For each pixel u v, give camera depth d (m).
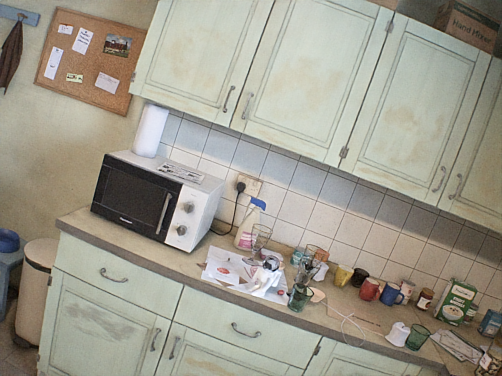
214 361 1.415
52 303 1.462
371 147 1.500
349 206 1.861
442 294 1.781
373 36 1.430
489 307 1.855
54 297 1.456
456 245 1.828
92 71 1.898
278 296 1.450
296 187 1.876
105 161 1.498
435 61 1.417
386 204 1.839
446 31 1.447
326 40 1.456
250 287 1.417
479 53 1.387
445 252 1.840
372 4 1.410
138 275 1.391
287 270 1.743
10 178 2.062
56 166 2.013
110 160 1.495
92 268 1.410
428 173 1.489
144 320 1.420
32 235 2.101
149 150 1.683
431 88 1.436
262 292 1.375
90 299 1.441
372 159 1.507
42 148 2.007
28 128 2.000
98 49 1.877
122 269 1.395
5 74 1.894
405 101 1.457
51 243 1.844
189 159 1.914
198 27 1.503
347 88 1.480
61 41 1.892
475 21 1.434
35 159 2.023
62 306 1.460
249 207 1.918
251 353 1.390
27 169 2.039
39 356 1.519
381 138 1.490
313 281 1.718
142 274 1.388
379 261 1.886
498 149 1.438
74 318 1.462
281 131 1.531
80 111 1.948
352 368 1.358
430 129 1.461
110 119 1.936
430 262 1.857
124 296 1.413
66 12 1.865
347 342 1.331
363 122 1.487
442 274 1.859
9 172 2.057
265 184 1.891
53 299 1.458
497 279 1.828
